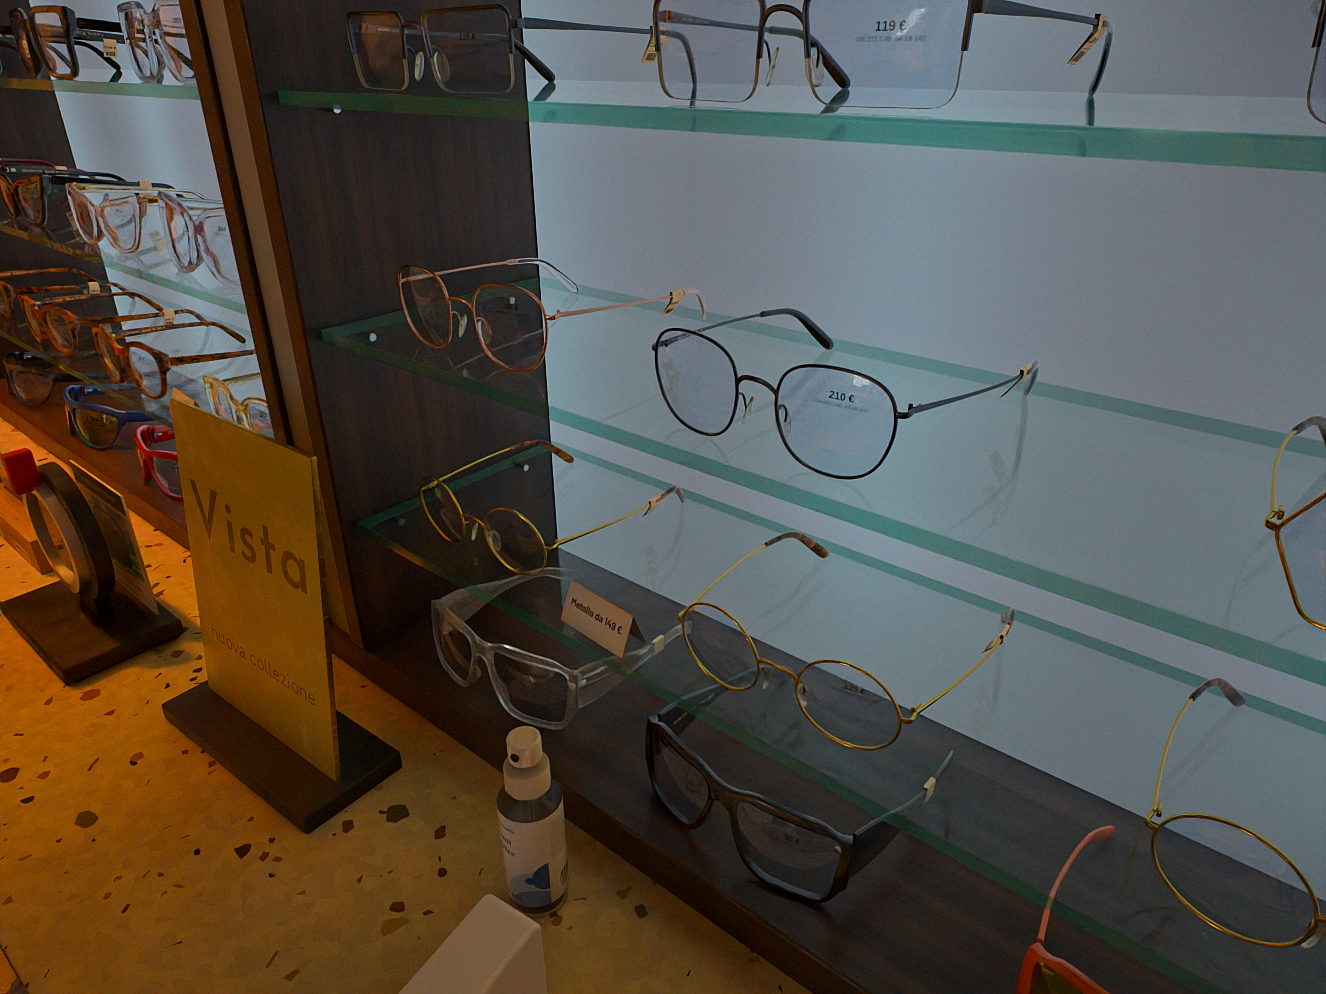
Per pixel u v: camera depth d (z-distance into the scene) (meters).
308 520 0.484
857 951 0.423
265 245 0.533
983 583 0.508
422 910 0.477
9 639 0.700
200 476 0.549
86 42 1.019
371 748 0.568
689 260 0.565
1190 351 0.399
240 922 0.472
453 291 0.606
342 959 0.452
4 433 1.076
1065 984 0.408
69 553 0.646
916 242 0.464
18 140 1.114
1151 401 0.417
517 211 0.629
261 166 0.496
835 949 0.424
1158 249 0.393
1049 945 0.425
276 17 0.469
